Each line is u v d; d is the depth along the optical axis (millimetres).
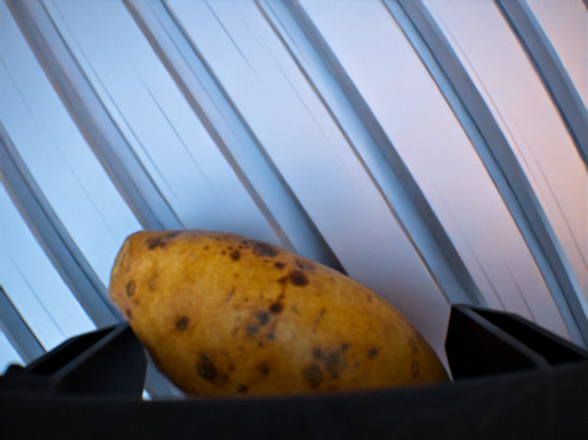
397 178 136
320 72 131
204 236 93
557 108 135
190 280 85
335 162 122
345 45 119
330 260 138
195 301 83
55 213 121
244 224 123
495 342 77
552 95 135
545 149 125
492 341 78
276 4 128
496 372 76
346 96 132
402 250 126
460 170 124
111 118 119
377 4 118
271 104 120
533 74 122
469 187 125
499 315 90
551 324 131
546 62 127
